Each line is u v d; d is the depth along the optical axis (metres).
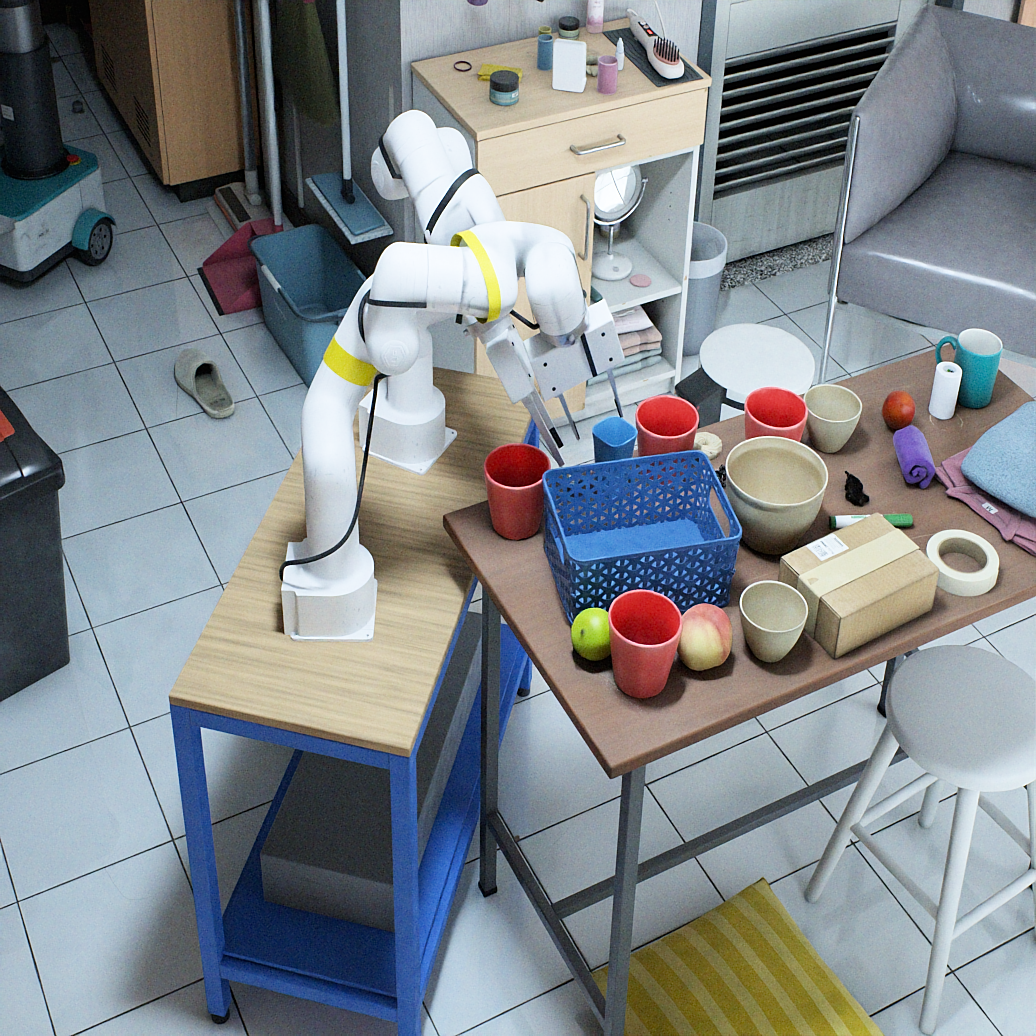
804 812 3.109
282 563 2.562
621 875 2.321
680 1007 2.654
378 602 2.500
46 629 3.255
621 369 4.060
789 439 2.496
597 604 2.305
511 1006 2.762
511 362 2.420
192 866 2.521
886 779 3.180
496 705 2.701
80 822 3.034
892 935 2.899
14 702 3.261
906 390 2.809
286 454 3.909
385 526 2.639
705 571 2.322
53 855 2.973
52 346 4.226
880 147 3.740
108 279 4.483
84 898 2.903
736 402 3.385
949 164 4.071
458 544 2.475
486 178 3.514
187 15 4.542
